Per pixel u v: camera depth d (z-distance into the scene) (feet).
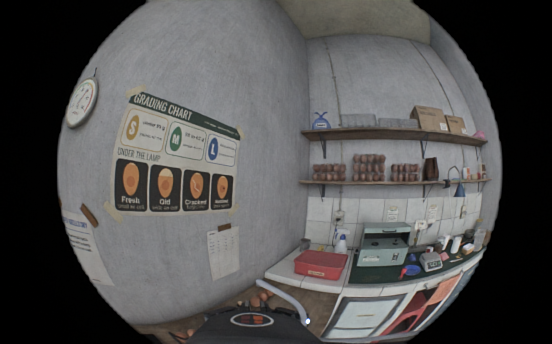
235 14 1.305
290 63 3.165
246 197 1.928
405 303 0.899
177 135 1.094
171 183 1.056
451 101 1.871
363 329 1.019
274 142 2.527
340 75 3.916
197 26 0.888
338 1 1.944
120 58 0.324
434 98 2.314
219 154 1.541
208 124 1.388
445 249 1.347
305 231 3.880
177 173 1.112
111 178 0.555
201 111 1.298
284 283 1.990
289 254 2.998
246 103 1.885
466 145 1.643
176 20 0.592
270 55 2.346
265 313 0.190
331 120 3.952
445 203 2.062
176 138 1.088
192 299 0.946
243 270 1.769
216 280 1.330
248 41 1.746
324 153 3.932
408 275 1.276
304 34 4.374
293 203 3.204
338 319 1.372
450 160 2.092
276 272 2.172
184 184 1.173
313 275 1.986
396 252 1.832
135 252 0.627
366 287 1.416
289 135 3.026
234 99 1.686
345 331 1.186
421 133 2.294
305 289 1.772
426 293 1.099
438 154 2.355
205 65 1.215
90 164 0.364
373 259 2.014
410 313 0.744
